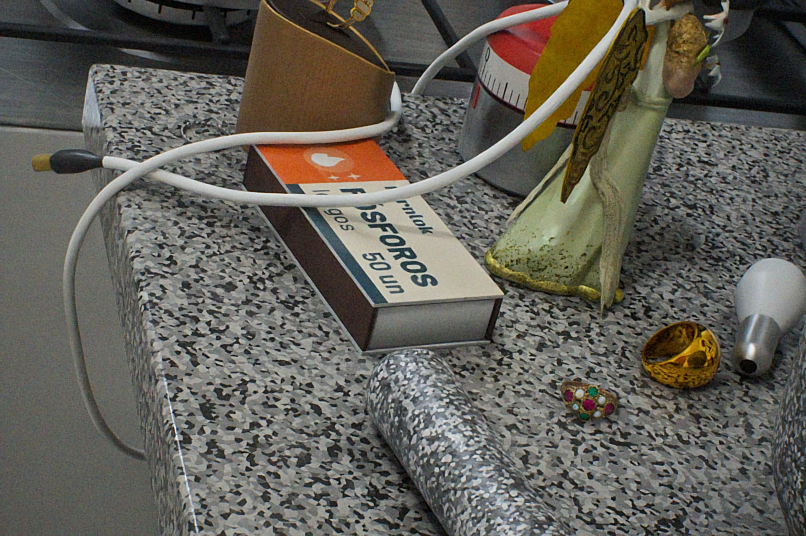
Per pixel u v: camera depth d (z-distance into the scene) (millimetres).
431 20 961
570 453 545
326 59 636
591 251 618
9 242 797
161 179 620
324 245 584
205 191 612
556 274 621
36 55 820
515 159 674
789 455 470
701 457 559
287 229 608
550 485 528
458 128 724
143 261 584
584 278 624
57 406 852
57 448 865
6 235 794
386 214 606
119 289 604
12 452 860
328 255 582
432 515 503
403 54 914
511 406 559
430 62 913
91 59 829
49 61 818
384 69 654
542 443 546
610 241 616
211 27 809
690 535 522
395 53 913
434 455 489
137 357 564
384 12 956
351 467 514
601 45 575
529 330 601
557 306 619
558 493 526
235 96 703
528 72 658
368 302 558
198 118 680
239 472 501
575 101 616
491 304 578
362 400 544
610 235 615
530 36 663
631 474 542
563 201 601
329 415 534
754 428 580
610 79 583
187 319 561
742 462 561
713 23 583
